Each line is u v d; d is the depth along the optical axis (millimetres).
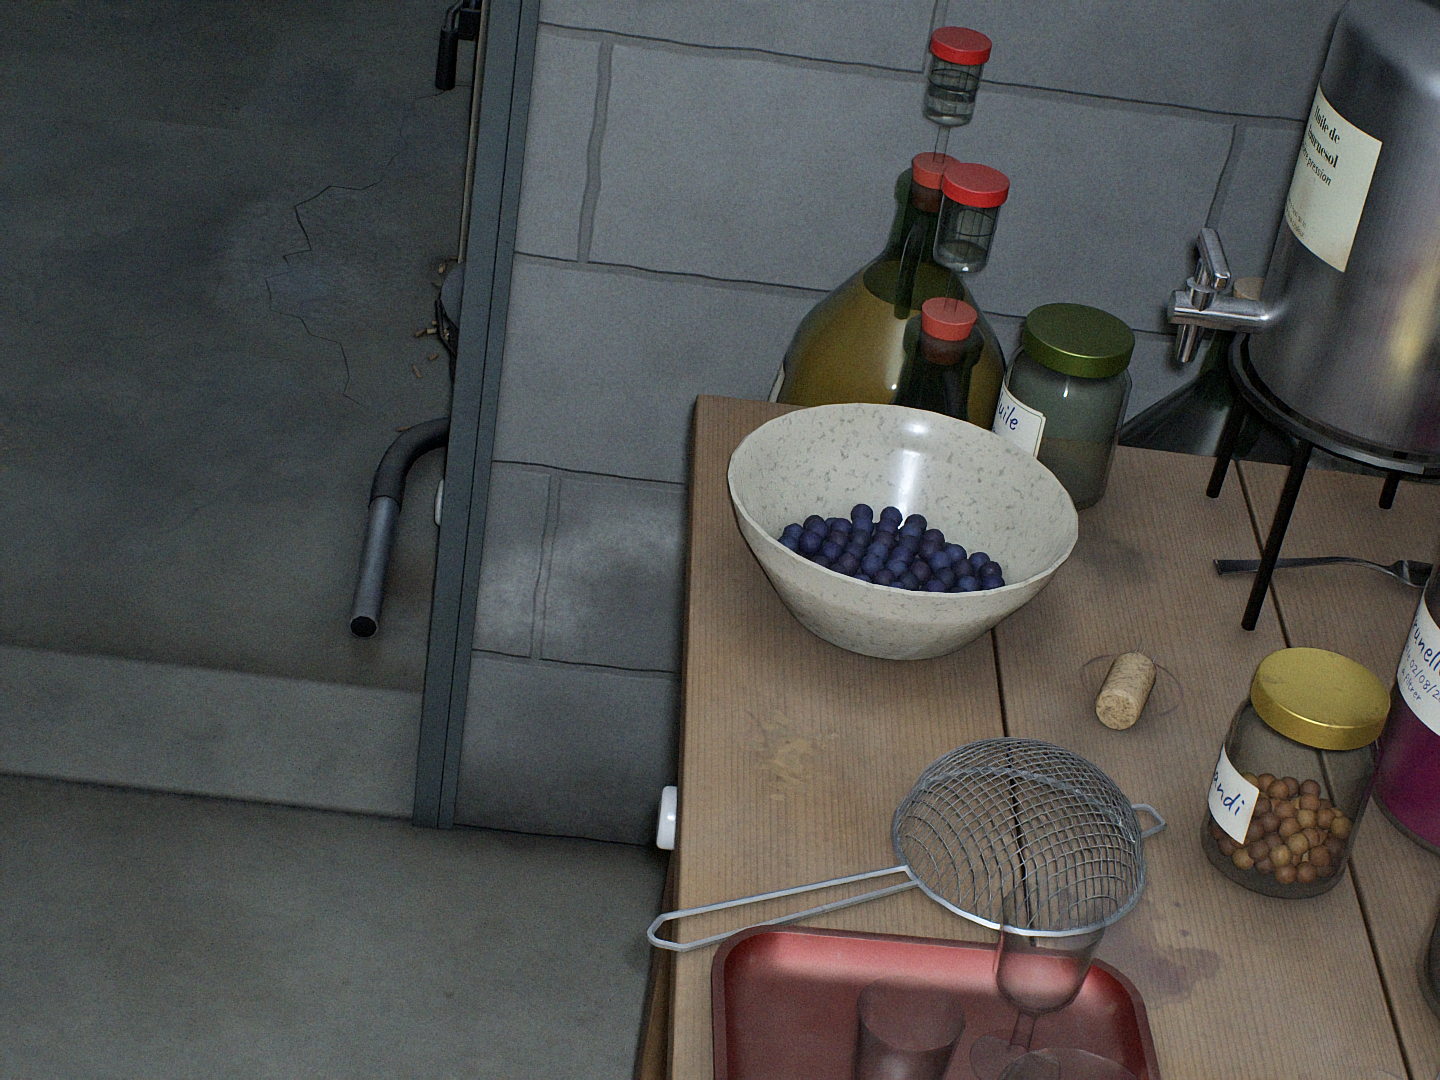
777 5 2117
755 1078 1197
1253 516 1661
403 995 2367
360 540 2940
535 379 2300
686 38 2133
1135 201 2204
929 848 1321
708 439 1647
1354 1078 1253
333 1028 2323
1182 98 2155
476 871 2515
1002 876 1298
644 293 2254
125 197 3519
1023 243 2225
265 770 2596
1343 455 1472
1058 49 2134
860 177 2195
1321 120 1444
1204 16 2118
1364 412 1466
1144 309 2257
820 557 1503
